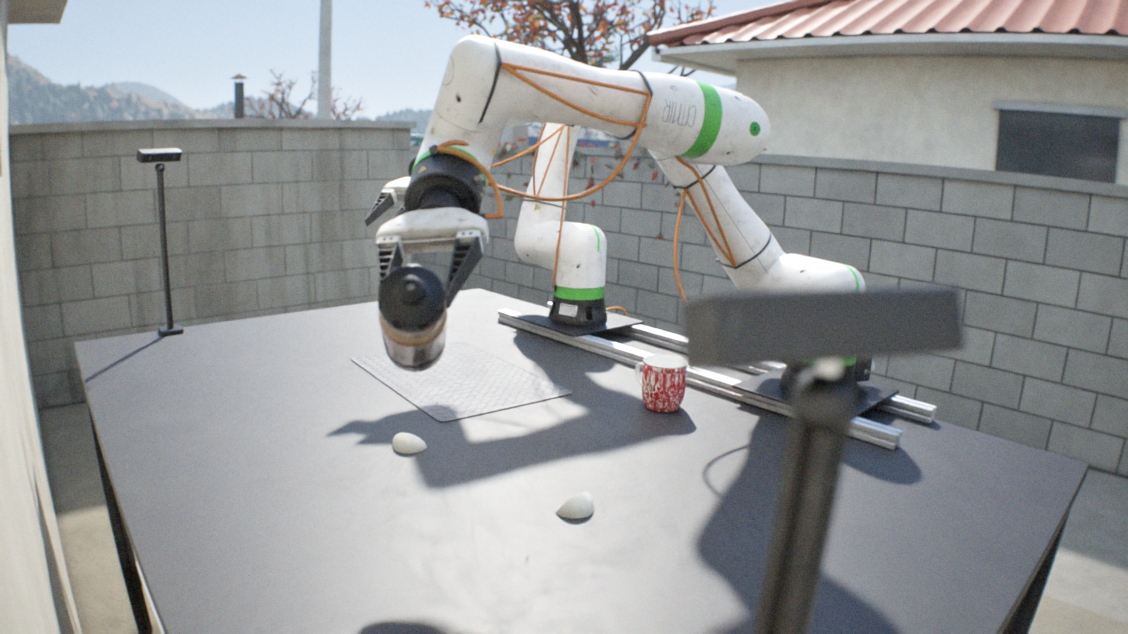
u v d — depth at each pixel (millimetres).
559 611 698
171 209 3714
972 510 885
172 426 1122
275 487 938
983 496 924
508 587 738
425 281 685
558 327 1750
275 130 4041
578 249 1742
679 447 1126
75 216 3353
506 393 1360
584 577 761
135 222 3587
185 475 949
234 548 776
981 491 940
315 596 699
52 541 1480
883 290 257
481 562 786
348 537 824
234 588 698
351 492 940
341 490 944
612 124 980
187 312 3888
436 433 1161
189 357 1516
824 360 248
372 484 968
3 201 1825
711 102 1007
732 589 735
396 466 1029
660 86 978
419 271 689
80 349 1532
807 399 262
